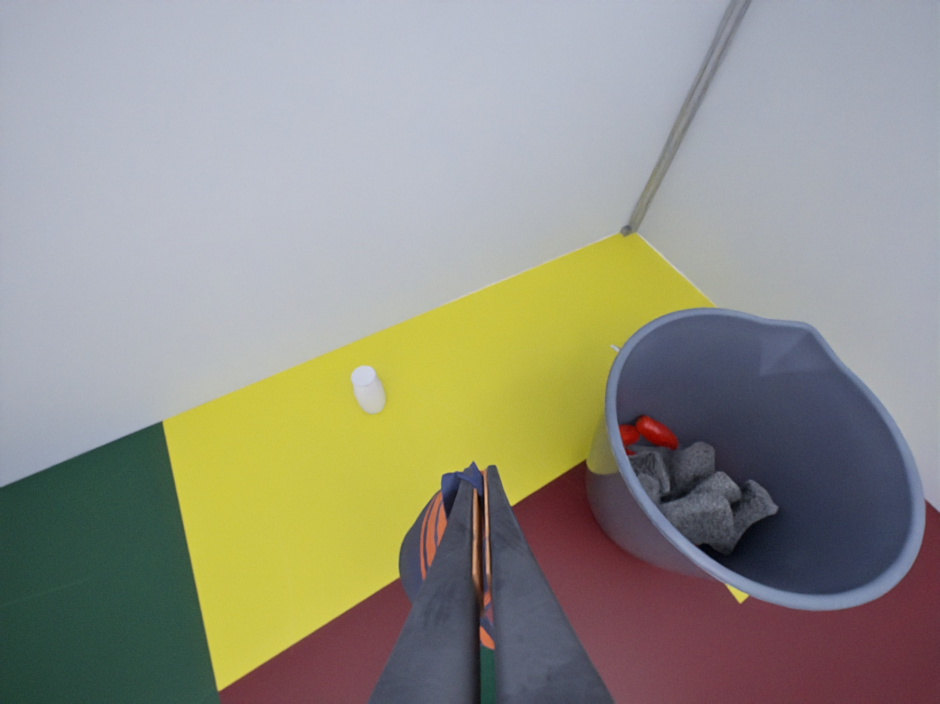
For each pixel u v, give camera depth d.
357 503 0.603
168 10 0.316
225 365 0.631
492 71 0.494
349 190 0.514
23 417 0.517
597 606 0.554
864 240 0.599
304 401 0.683
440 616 0.097
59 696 0.469
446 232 0.663
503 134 0.574
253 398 0.680
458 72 0.473
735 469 0.606
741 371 0.545
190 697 0.476
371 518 0.593
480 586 0.113
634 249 0.940
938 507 0.656
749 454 0.584
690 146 0.771
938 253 0.537
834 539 0.429
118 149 0.364
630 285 0.878
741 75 0.651
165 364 0.570
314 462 0.631
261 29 0.353
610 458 0.438
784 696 0.515
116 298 0.464
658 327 0.477
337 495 0.607
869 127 0.546
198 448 0.630
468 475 0.144
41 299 0.424
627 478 0.375
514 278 0.865
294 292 0.593
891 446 0.419
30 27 0.288
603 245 0.940
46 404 0.520
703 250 0.836
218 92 0.371
